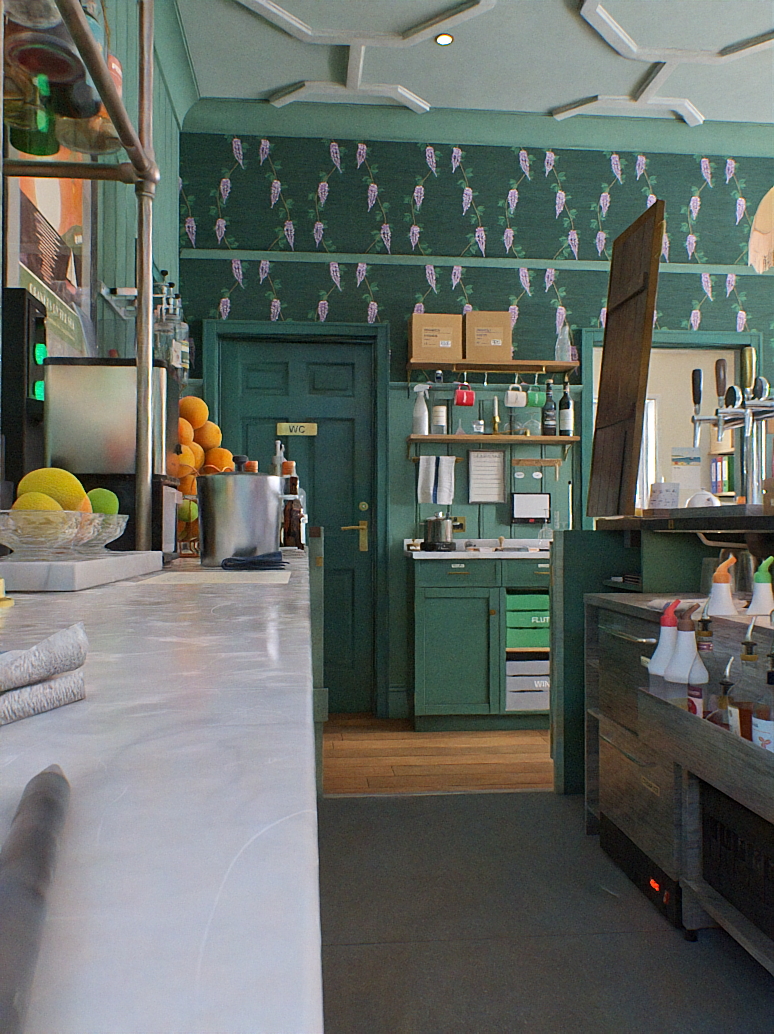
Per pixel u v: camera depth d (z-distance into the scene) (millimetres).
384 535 4513
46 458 1450
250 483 1403
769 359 4747
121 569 1038
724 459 6993
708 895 1986
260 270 4494
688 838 2070
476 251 4602
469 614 4193
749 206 4748
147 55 1380
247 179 4494
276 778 216
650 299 2903
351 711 4611
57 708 299
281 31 3781
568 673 3223
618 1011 1770
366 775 3464
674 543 2858
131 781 213
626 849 2435
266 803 196
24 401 1622
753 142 4724
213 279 4471
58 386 1451
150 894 147
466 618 4192
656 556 2852
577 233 4655
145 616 615
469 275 4597
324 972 1925
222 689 335
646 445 7459
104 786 209
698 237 4719
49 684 297
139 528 1368
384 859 2583
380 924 2158
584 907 2256
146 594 821
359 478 4632
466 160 4604
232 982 119
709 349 4787
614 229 4675
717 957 1993
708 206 4726
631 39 3840
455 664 4184
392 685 4523
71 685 308
